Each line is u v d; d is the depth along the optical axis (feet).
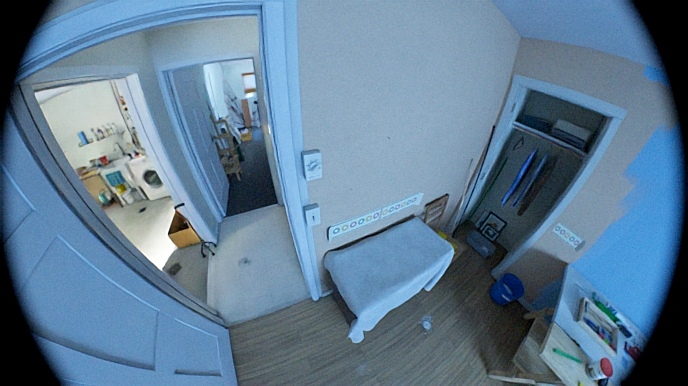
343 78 1.854
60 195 0.826
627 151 1.453
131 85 2.613
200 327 2.752
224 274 5.375
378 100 2.232
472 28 2.165
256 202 8.760
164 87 3.806
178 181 4.514
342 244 3.811
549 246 3.476
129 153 6.963
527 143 4.911
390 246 3.788
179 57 3.630
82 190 1.247
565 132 3.190
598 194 2.193
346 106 2.077
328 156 2.370
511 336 3.488
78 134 4.829
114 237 1.727
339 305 4.571
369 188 3.162
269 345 3.759
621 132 1.509
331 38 1.537
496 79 3.319
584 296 1.970
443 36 2.052
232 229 7.149
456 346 3.646
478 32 2.266
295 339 3.983
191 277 5.025
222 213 7.612
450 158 4.104
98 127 5.760
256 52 4.670
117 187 7.400
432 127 3.082
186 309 2.598
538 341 2.509
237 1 0.980
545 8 1.398
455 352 3.513
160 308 1.924
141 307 1.576
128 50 2.166
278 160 2.205
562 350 1.428
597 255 2.193
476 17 2.058
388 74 2.069
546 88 2.830
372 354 3.719
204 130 6.987
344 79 1.866
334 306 4.871
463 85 2.856
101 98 5.233
